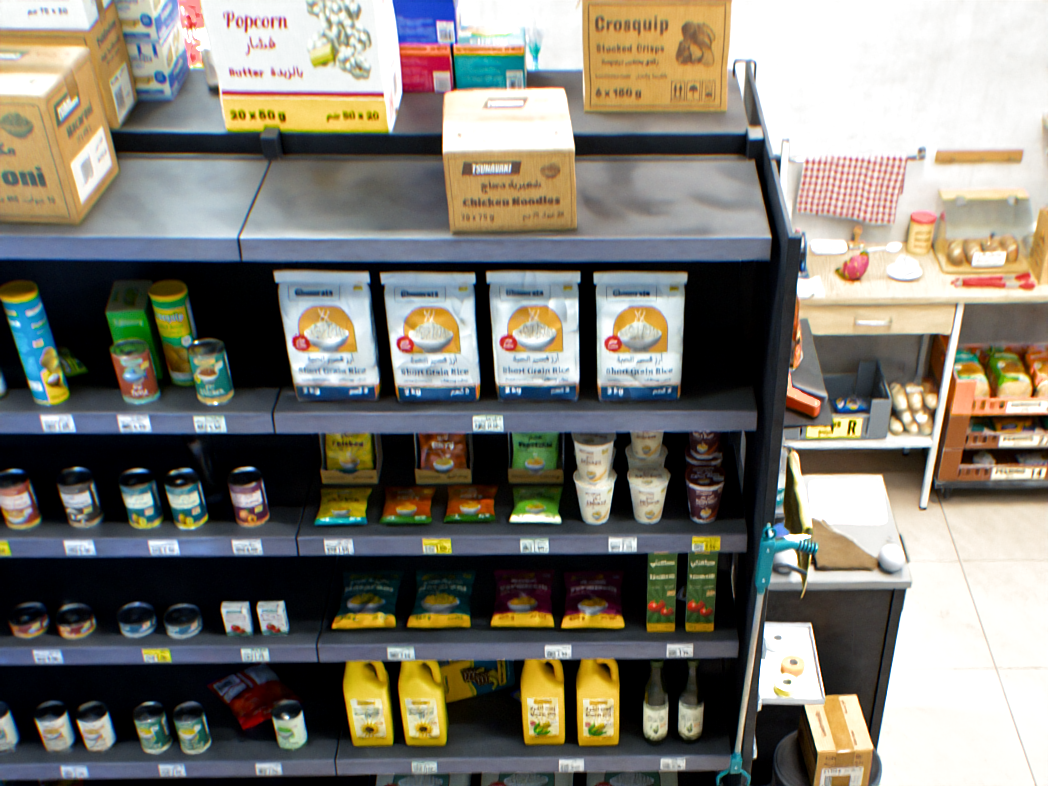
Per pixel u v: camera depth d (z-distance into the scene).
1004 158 4.840
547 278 2.740
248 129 2.901
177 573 3.461
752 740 3.365
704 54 2.975
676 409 2.867
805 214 4.965
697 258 2.631
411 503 3.111
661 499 3.062
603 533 3.070
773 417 2.768
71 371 2.920
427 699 3.392
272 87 2.846
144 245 2.598
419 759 3.469
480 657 3.280
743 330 3.149
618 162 2.881
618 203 2.728
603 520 3.095
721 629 3.310
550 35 4.552
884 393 5.382
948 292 4.741
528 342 2.788
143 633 3.271
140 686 3.671
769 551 2.942
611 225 2.652
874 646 3.740
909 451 5.592
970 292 4.740
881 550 3.586
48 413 2.830
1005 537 5.188
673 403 2.885
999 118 4.763
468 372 2.828
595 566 3.494
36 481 3.205
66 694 3.646
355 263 3.026
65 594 3.395
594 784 3.820
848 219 4.981
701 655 3.291
